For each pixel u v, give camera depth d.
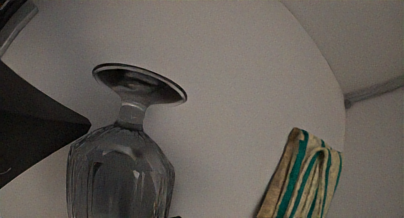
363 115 0.315
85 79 0.128
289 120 0.227
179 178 0.146
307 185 0.162
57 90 0.113
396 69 0.150
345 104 0.402
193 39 0.186
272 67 0.236
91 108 0.127
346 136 0.359
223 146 0.172
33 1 0.094
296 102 0.246
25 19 0.083
